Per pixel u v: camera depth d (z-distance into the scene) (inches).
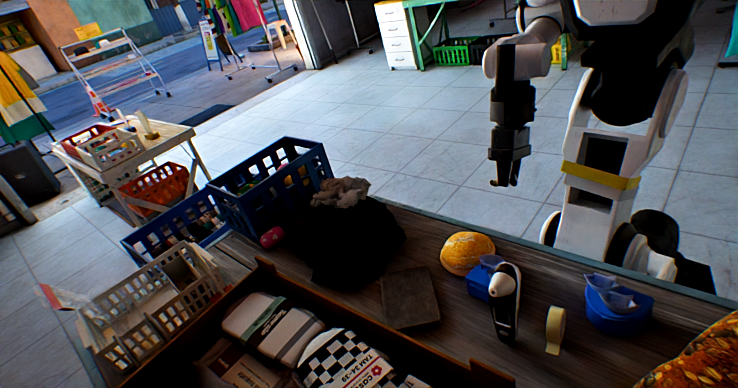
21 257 113.76
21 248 118.81
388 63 173.21
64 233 119.89
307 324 25.10
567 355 24.70
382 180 98.47
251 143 143.54
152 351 33.91
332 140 127.18
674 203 67.80
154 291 40.18
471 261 31.69
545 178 82.58
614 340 24.75
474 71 147.74
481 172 90.40
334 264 35.58
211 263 36.84
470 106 122.27
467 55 152.95
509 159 31.94
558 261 30.99
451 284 31.76
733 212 63.08
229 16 208.04
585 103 34.21
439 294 31.22
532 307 28.16
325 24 212.45
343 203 39.30
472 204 81.44
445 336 27.97
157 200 102.28
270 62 260.86
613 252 31.59
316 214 41.30
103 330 37.57
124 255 99.84
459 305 29.87
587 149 33.97
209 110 196.26
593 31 28.88
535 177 83.72
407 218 40.42
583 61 31.29
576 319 26.55
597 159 33.52
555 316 24.76
